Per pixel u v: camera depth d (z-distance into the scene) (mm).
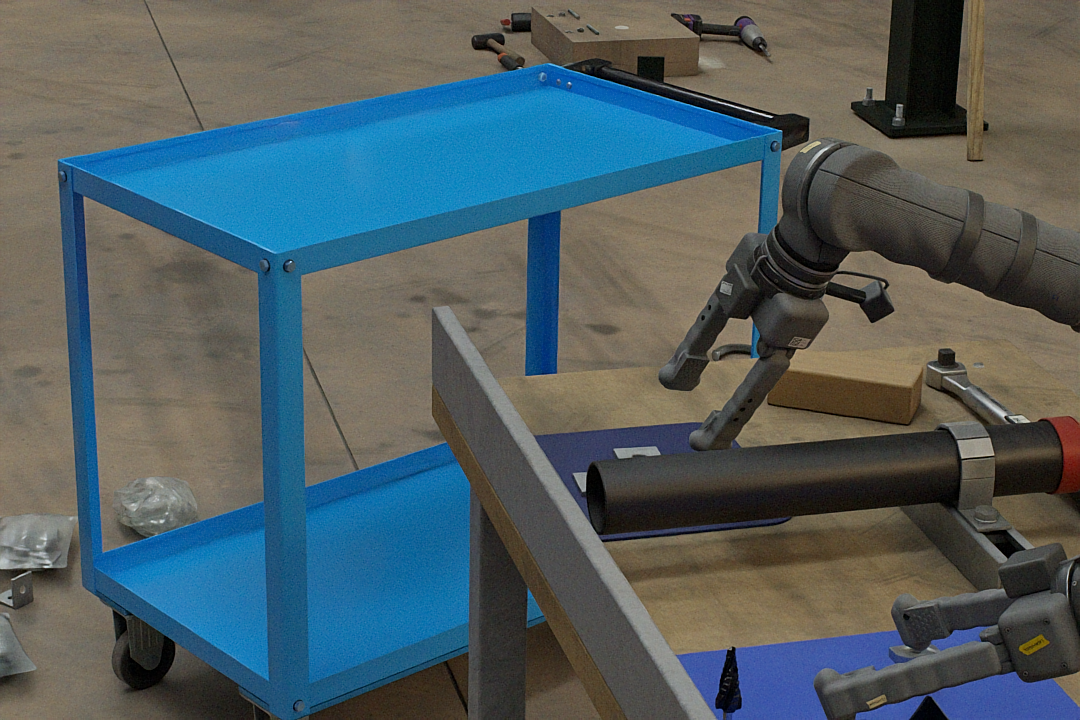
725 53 7306
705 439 1972
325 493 3708
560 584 1825
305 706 3089
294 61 7097
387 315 4996
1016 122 6599
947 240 1846
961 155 6265
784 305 1879
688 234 5567
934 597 1857
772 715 1668
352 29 7514
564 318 5000
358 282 5193
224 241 2922
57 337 4831
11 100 6605
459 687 3481
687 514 1849
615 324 4971
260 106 6594
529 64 7119
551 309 3908
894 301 5146
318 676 3180
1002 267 1855
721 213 5730
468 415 2114
